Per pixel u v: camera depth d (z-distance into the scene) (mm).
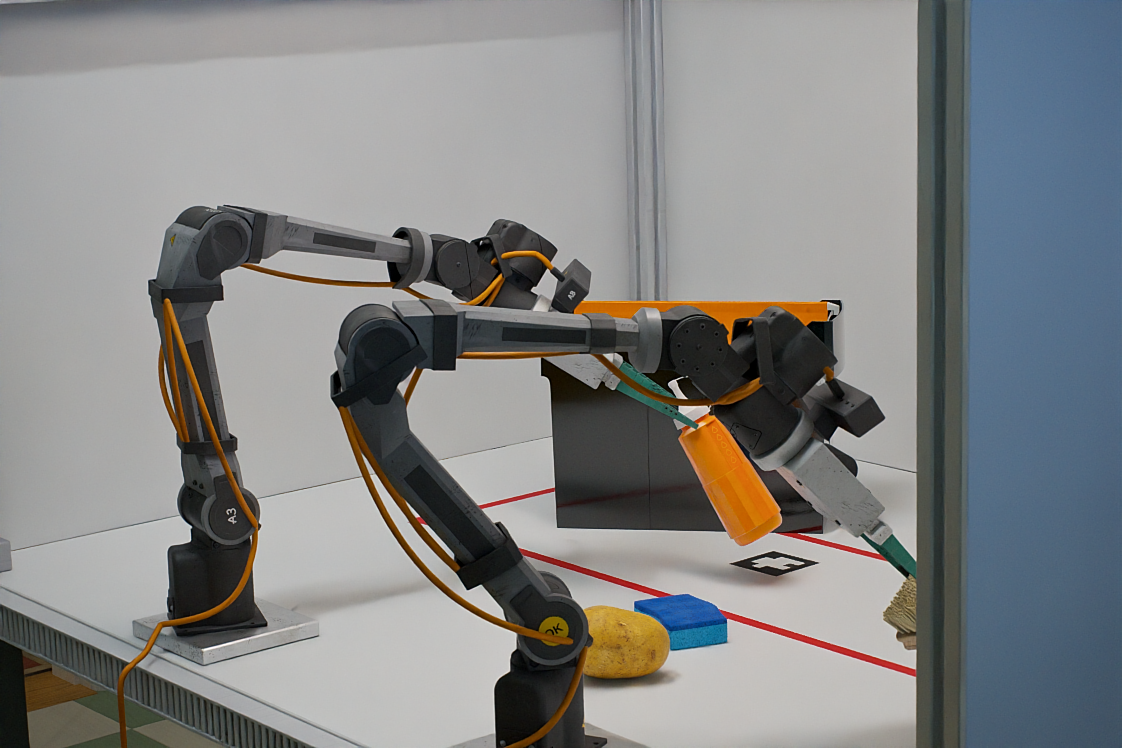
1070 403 1583
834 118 3108
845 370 3162
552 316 1978
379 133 3099
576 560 2723
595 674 2281
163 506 2963
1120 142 1579
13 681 2798
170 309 2341
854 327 3137
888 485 3028
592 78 3322
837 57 3087
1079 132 1550
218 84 2931
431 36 3132
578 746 2043
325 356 3092
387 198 3121
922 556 1566
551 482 3094
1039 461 1570
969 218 1491
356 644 2435
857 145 3083
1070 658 1622
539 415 3344
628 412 2819
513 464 3200
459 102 3177
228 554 2428
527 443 3323
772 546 2758
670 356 1989
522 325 1964
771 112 3197
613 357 2608
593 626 2270
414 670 2346
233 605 2440
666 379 2804
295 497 3054
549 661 2005
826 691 2249
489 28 3192
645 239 3377
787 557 2709
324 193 3056
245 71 2954
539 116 3269
